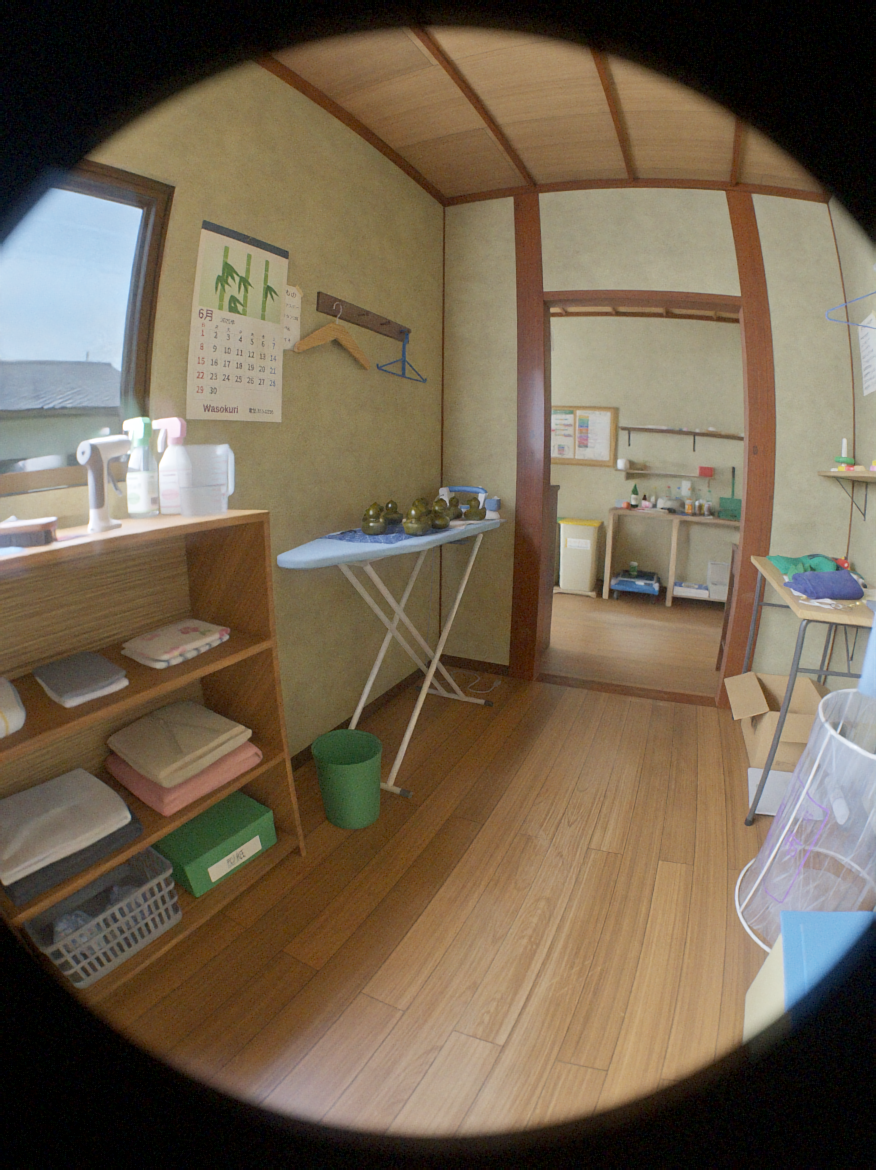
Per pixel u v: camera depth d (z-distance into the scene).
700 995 0.696
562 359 4.090
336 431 1.654
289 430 1.447
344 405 1.672
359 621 1.914
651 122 1.199
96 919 0.627
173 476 0.988
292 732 1.603
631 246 1.779
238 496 1.301
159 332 0.965
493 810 1.446
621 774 1.599
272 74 0.956
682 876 1.078
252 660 1.107
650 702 2.130
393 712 2.087
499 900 1.073
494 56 0.963
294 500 1.513
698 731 1.838
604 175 1.677
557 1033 0.675
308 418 1.516
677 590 3.656
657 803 1.415
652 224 1.706
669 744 1.764
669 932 0.898
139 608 1.035
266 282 1.228
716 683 2.279
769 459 1.731
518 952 0.903
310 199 1.297
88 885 0.854
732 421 3.557
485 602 2.439
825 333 1.484
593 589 4.073
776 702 1.765
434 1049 0.653
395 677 2.212
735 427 3.556
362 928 0.974
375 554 1.326
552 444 4.283
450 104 1.256
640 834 1.278
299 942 0.910
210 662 0.915
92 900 0.815
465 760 1.731
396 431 2.000
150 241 0.883
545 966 0.856
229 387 1.195
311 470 1.566
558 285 1.970
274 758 1.094
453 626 2.540
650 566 4.124
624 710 2.070
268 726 1.132
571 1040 0.653
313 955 0.877
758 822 1.230
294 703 1.604
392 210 1.716
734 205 1.499
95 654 0.839
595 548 3.919
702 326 3.478
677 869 1.108
